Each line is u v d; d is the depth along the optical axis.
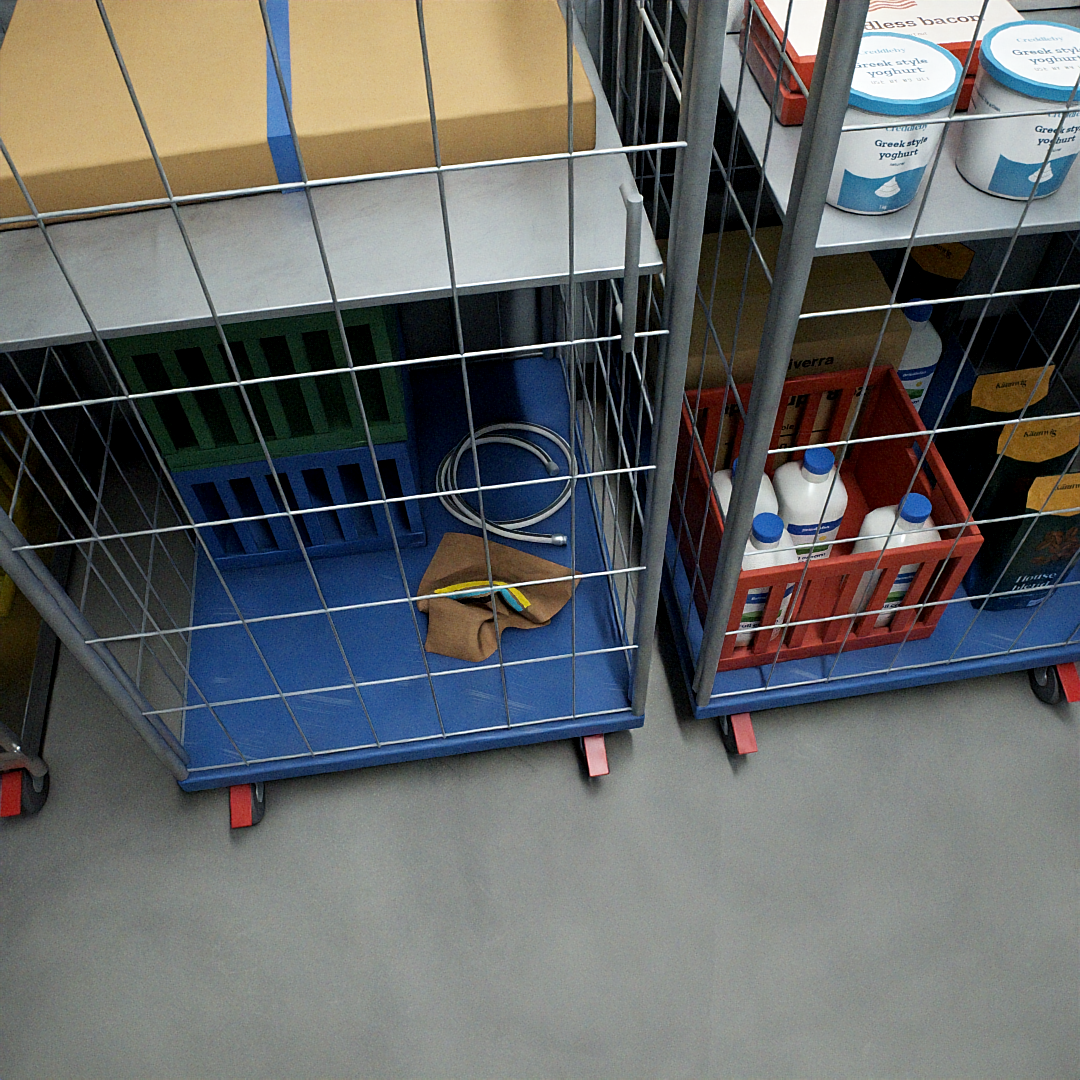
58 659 1.803
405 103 0.931
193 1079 1.388
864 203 0.896
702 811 1.607
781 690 1.544
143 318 0.849
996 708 1.700
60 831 1.609
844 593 1.432
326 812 1.621
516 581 1.646
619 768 1.655
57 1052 1.410
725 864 1.555
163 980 1.469
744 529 1.155
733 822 1.595
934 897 1.514
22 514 1.715
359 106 0.930
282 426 1.444
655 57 1.564
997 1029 1.400
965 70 0.728
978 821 1.583
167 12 1.058
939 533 1.483
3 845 1.597
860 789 1.622
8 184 0.890
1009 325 2.157
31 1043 1.418
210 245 0.906
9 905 1.538
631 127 1.596
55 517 1.745
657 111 1.641
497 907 1.524
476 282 0.865
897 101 0.807
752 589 1.438
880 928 1.490
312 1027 1.427
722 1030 1.412
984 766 1.639
